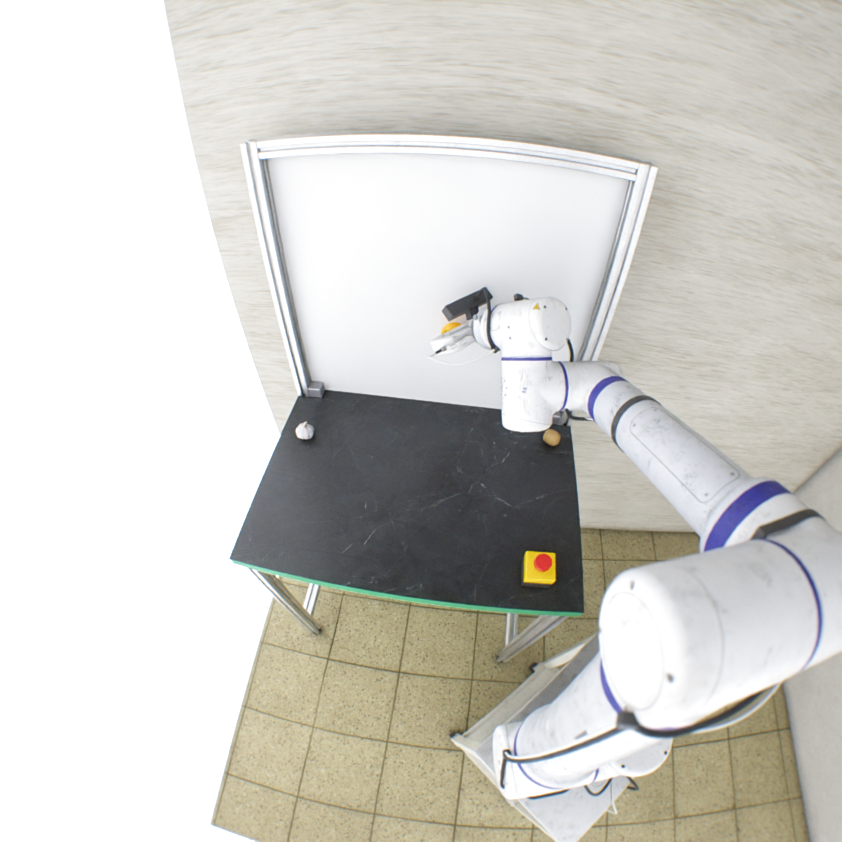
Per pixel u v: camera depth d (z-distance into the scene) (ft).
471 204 2.614
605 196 2.374
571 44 1.895
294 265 3.186
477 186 2.510
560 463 3.590
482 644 5.036
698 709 0.646
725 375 3.585
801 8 1.279
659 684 0.698
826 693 3.184
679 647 0.673
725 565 0.809
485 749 2.480
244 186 2.961
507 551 3.030
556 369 2.456
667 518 5.752
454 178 2.494
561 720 1.322
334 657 4.906
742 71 1.689
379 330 3.567
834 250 2.329
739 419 3.984
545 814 2.075
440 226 2.775
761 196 2.262
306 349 3.863
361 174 2.558
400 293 3.254
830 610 0.658
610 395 2.133
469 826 3.344
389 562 2.983
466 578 2.889
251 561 2.949
